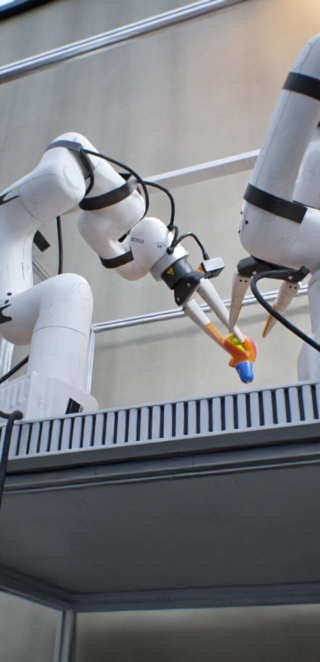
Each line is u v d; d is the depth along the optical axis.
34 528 1.007
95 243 1.167
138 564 1.206
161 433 0.649
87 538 1.052
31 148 2.578
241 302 1.097
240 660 1.381
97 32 2.824
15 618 1.616
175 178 1.385
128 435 0.659
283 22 2.389
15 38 3.062
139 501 0.879
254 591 1.342
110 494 0.856
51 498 0.876
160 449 0.658
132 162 2.311
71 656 1.426
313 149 0.884
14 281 1.039
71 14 2.982
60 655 1.420
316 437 0.639
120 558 1.167
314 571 1.225
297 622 1.377
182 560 1.171
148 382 1.820
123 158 2.340
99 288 2.067
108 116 2.496
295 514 0.915
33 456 0.684
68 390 0.834
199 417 0.644
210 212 2.053
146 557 1.157
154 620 1.489
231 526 0.974
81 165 1.072
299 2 2.412
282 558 1.141
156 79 2.501
